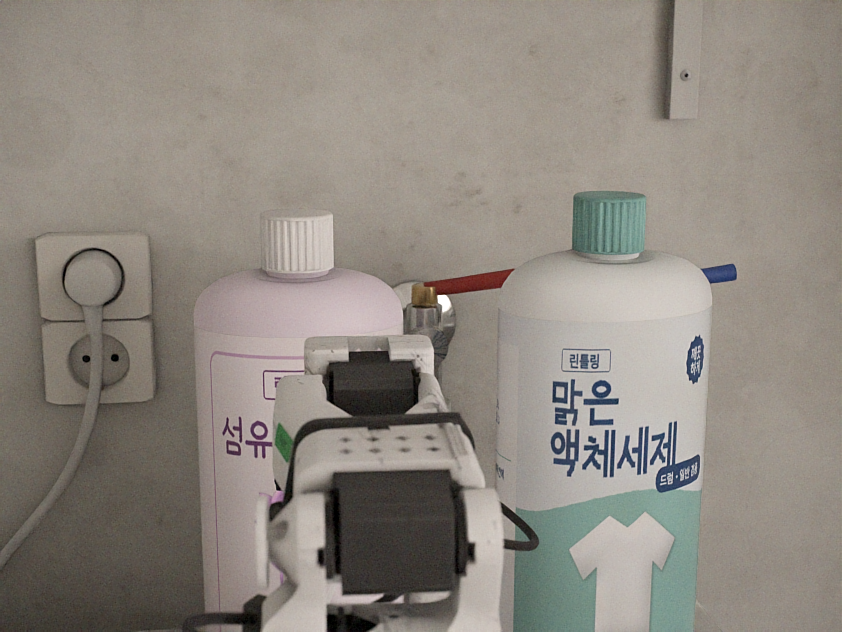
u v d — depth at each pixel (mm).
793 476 910
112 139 790
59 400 808
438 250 835
